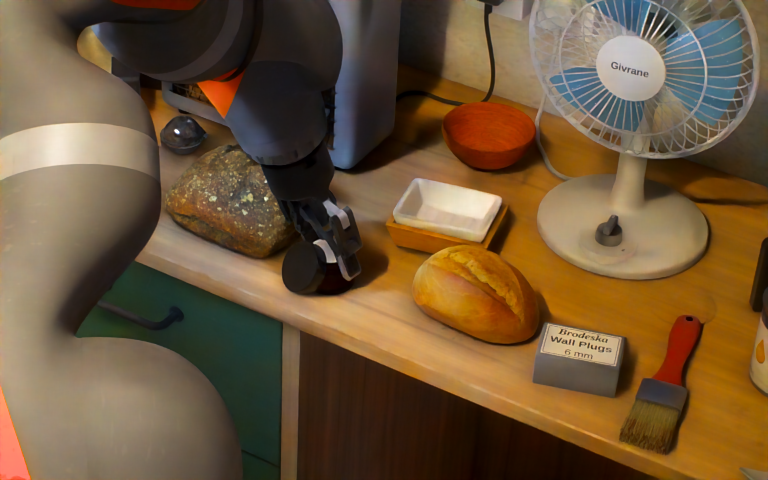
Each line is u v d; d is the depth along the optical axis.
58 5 1.306
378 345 1.806
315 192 1.790
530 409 1.730
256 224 1.897
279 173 1.773
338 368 2.023
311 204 1.810
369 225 1.991
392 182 2.070
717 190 2.088
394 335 1.821
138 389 1.170
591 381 1.742
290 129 1.723
